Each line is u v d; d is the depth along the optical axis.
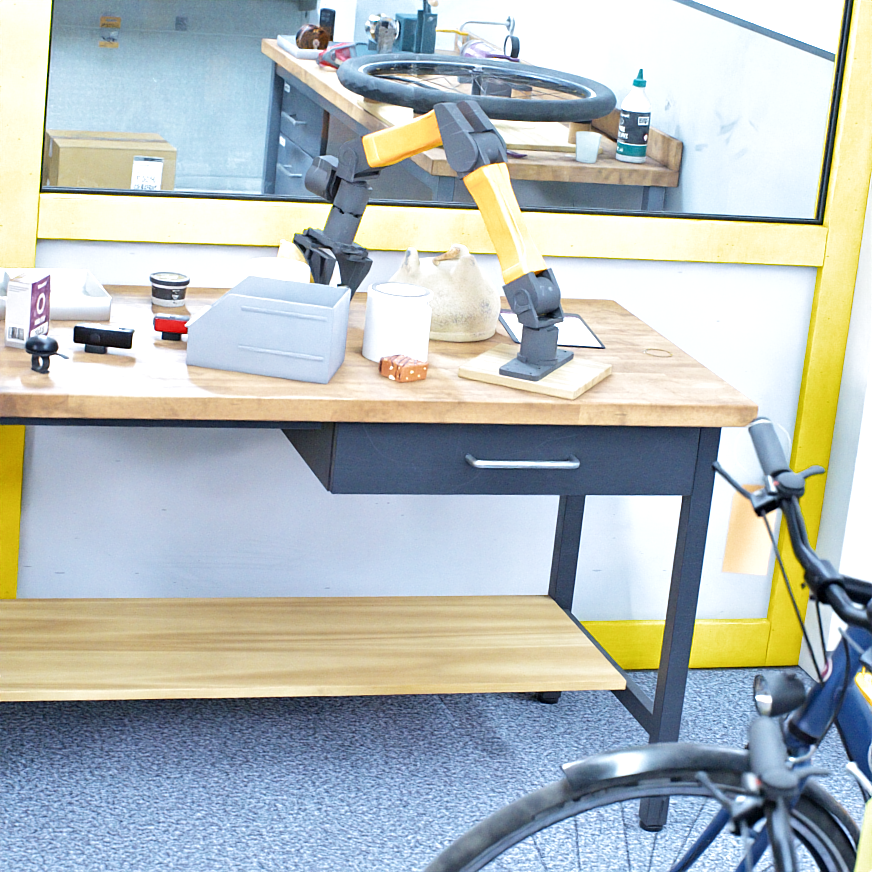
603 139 6.173
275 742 4.557
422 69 6.333
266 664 4.339
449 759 4.565
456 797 4.408
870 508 5.017
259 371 3.961
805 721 2.965
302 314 3.925
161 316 4.102
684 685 4.282
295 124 6.993
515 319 4.487
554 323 4.110
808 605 5.169
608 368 4.175
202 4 8.429
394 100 5.832
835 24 5.080
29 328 3.956
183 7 8.413
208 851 4.100
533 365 4.094
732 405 4.093
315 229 4.349
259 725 4.624
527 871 4.152
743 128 5.514
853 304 4.992
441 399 3.939
